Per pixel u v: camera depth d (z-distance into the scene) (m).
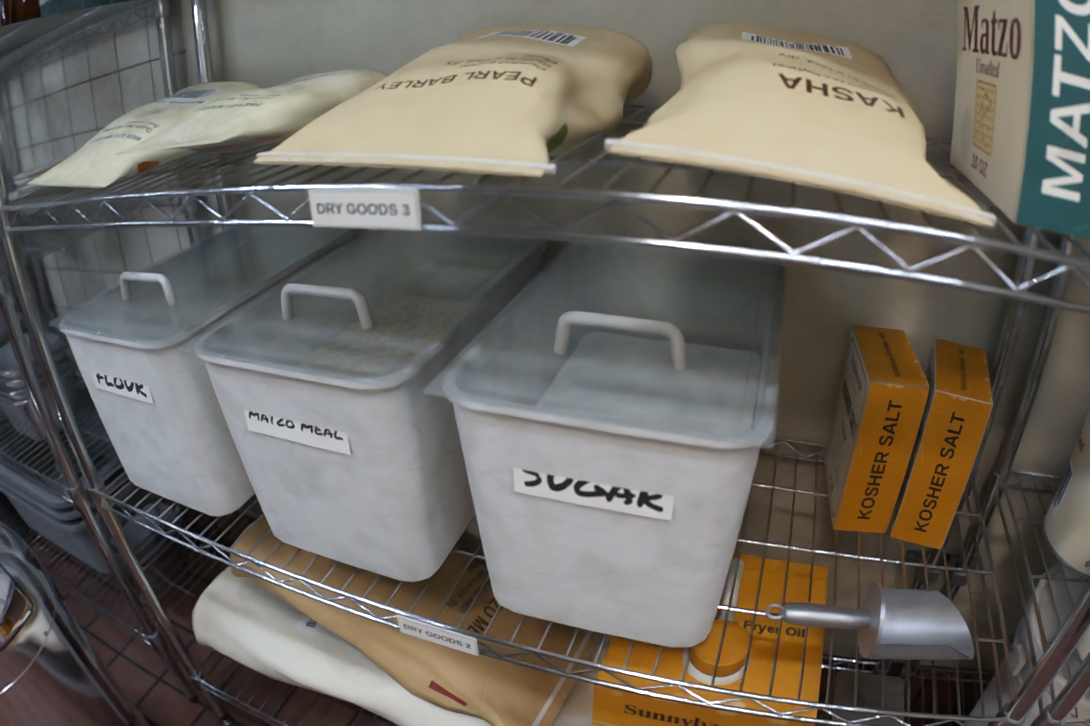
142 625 1.055
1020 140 0.321
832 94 0.415
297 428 0.619
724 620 0.687
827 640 1.066
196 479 0.753
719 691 0.554
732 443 0.454
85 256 1.309
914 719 1.058
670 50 0.728
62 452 0.871
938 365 0.646
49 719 0.714
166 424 0.716
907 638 0.568
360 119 0.499
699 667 0.651
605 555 0.560
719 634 0.670
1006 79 0.336
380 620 0.684
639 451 0.490
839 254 0.770
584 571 0.580
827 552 0.699
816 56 0.496
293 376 0.575
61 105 1.124
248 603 1.037
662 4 0.703
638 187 0.827
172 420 0.706
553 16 0.754
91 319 0.776
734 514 0.503
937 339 0.699
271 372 0.584
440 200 0.934
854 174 0.362
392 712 0.916
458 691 0.901
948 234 0.317
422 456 0.623
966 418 0.595
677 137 0.394
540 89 0.490
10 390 0.945
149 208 1.156
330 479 0.642
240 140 0.546
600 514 0.537
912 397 0.622
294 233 0.997
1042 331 0.665
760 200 0.778
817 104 0.407
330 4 0.839
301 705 1.203
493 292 0.702
